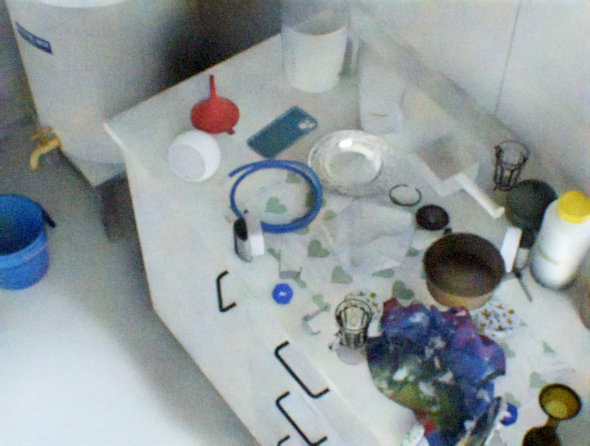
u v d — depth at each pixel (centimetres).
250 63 234.4
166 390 282.8
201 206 209.4
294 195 211.1
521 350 189.1
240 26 295.1
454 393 181.6
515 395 183.6
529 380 185.4
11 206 301.6
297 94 228.6
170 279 254.3
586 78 186.2
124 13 250.8
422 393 183.5
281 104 226.7
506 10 195.2
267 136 220.6
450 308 193.4
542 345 189.8
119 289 302.8
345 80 231.2
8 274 294.6
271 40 239.0
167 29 263.1
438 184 207.9
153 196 230.9
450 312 191.4
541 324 192.7
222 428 276.0
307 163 216.2
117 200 323.0
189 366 287.4
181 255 235.6
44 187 326.1
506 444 167.9
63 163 332.1
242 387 248.1
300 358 201.6
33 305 299.4
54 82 270.7
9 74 323.2
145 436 274.5
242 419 263.4
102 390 282.8
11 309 298.5
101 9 247.9
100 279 305.0
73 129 283.3
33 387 283.3
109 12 249.1
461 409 179.6
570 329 192.0
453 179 207.9
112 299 300.7
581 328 192.2
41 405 280.0
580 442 178.3
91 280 304.7
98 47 257.1
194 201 210.2
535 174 209.2
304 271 199.7
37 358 288.8
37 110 294.2
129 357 289.0
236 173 213.7
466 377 184.2
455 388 181.2
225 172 214.9
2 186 326.3
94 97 270.9
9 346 291.1
